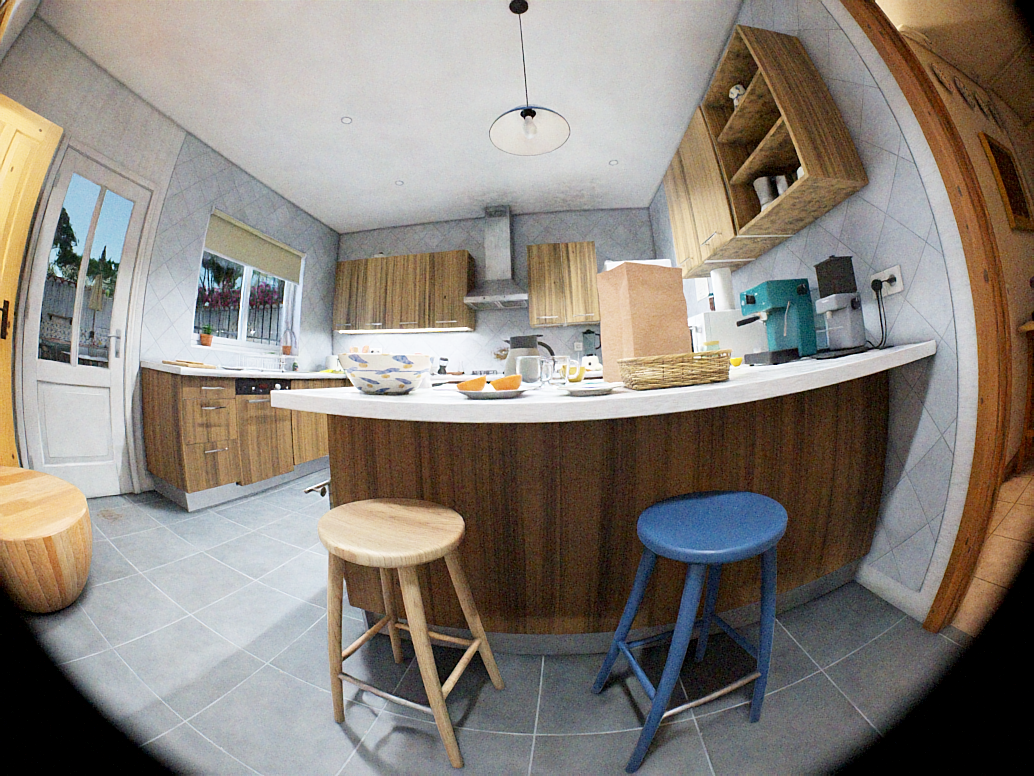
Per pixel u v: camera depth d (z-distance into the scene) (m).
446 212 3.920
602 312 1.129
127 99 1.266
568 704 0.504
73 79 0.762
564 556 0.779
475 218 4.100
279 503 1.845
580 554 0.774
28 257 0.684
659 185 3.332
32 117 0.480
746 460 0.761
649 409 0.626
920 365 0.565
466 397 0.809
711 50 1.599
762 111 1.151
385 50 1.671
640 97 2.109
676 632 0.389
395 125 2.372
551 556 0.783
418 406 0.688
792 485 0.714
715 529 0.484
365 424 0.927
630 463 0.813
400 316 3.619
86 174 1.070
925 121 0.443
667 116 2.280
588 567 0.762
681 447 0.801
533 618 0.740
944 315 0.476
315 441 2.681
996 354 0.262
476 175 3.164
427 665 0.414
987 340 0.299
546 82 2.019
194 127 1.891
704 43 1.557
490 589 0.779
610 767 0.249
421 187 3.328
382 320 3.639
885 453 0.653
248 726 0.221
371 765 0.238
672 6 1.349
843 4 0.582
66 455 0.784
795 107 0.859
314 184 3.063
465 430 0.889
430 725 0.419
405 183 3.229
